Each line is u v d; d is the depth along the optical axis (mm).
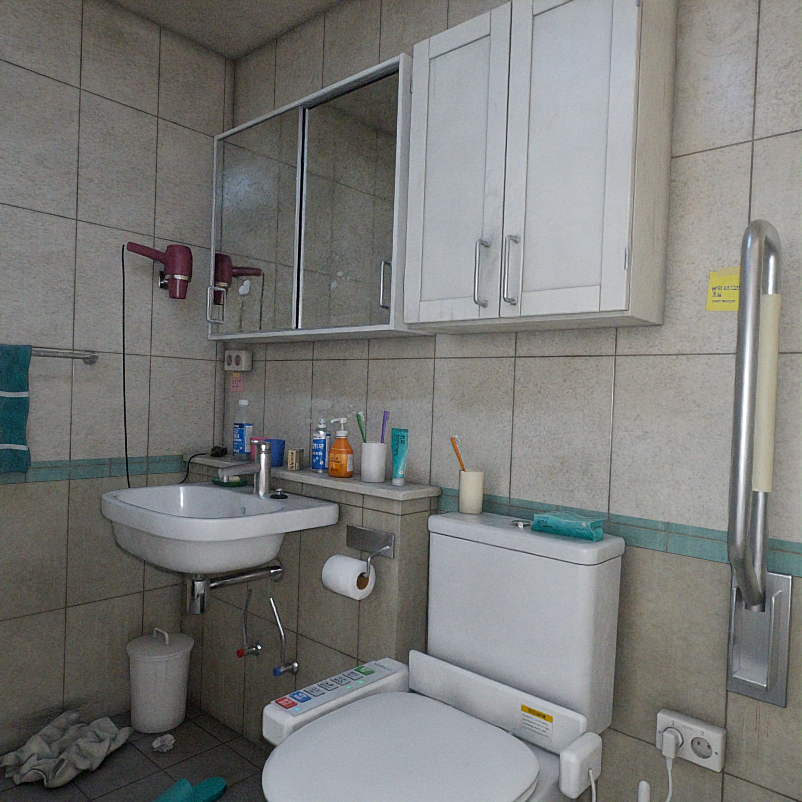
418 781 1056
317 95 1800
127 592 2146
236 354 2270
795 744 1152
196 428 2310
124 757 1892
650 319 1262
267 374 2212
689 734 1236
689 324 1282
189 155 2248
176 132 2209
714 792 1241
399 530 1597
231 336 2071
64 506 1987
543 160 1298
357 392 1914
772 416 1139
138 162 2115
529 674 1312
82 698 2050
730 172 1234
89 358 1950
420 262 1506
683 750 1243
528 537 1312
